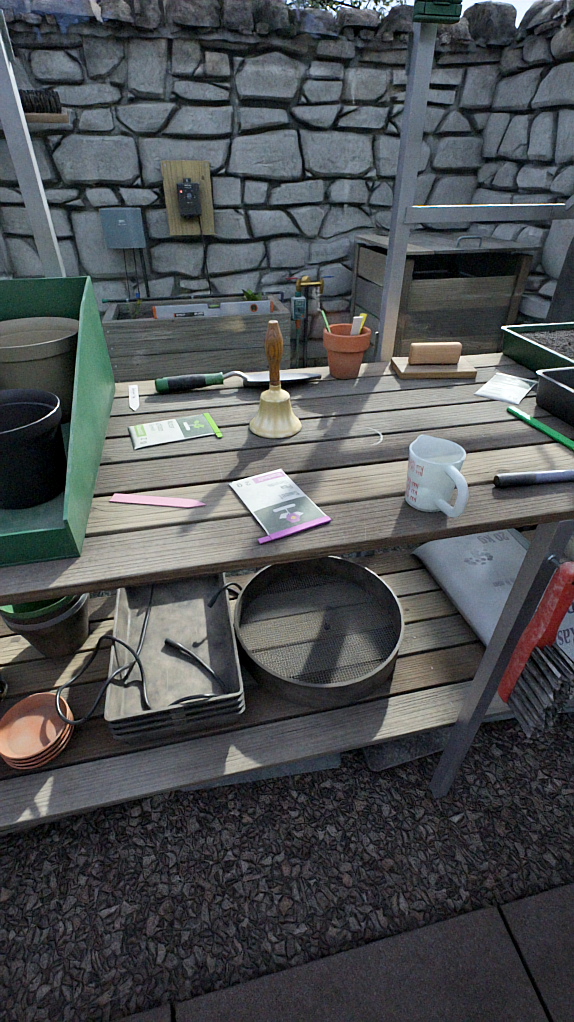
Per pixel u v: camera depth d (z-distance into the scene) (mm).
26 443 493
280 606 1116
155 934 851
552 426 721
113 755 840
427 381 879
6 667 980
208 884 910
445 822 996
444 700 916
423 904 885
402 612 1005
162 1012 755
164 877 920
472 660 991
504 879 916
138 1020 748
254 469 618
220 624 995
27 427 482
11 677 960
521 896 894
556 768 1086
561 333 976
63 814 762
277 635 1036
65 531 455
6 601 440
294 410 772
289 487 574
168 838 974
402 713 894
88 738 856
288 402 687
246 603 1096
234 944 839
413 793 1043
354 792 1045
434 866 933
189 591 1074
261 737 857
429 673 965
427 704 909
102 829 987
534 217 877
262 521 520
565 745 1130
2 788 786
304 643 1040
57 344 648
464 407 781
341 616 1090
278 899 891
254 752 834
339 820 1000
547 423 730
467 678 959
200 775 803
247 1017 751
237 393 833
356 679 871
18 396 567
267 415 686
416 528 514
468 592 1063
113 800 772
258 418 699
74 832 983
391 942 823
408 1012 755
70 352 675
